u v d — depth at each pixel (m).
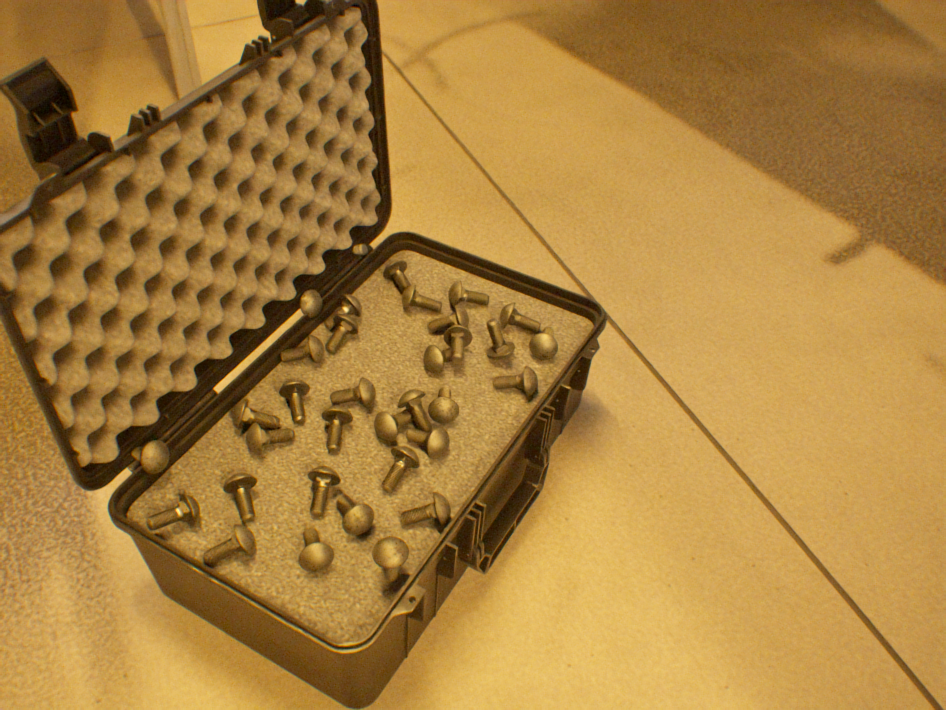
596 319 1.061
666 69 1.755
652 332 1.251
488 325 1.008
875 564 0.995
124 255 0.804
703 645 0.930
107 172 0.767
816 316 1.272
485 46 1.821
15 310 0.739
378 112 1.067
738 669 0.911
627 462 1.094
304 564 0.825
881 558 1.000
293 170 0.998
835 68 1.760
